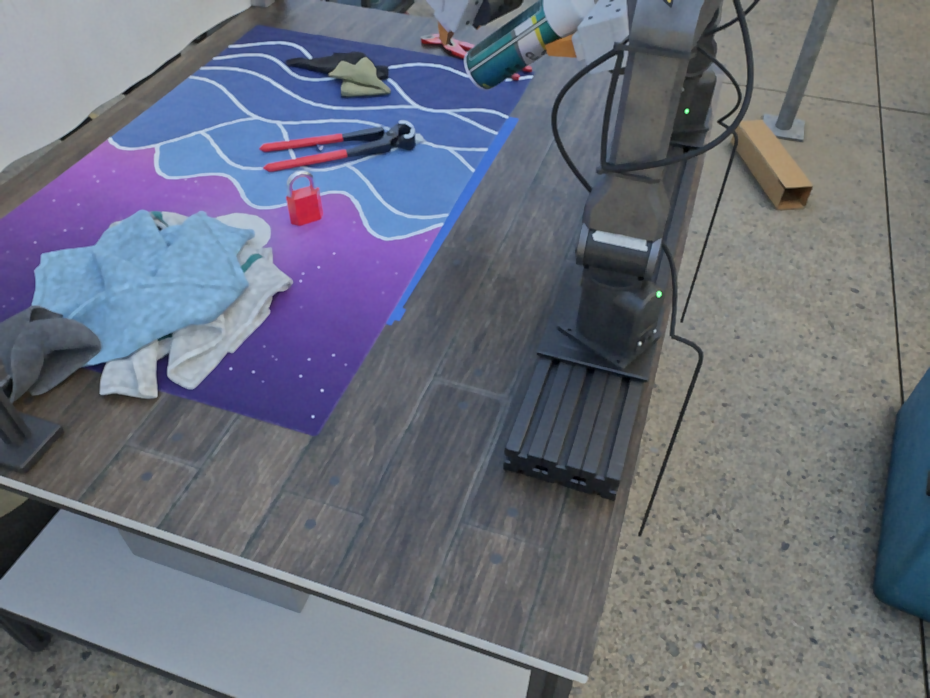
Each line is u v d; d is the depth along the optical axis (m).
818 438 1.774
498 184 1.147
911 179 2.551
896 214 2.409
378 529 0.729
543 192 1.134
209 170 1.161
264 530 0.726
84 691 1.353
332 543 0.717
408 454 0.791
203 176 1.150
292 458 0.786
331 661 1.166
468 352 0.897
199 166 1.169
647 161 0.680
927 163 2.623
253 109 1.295
